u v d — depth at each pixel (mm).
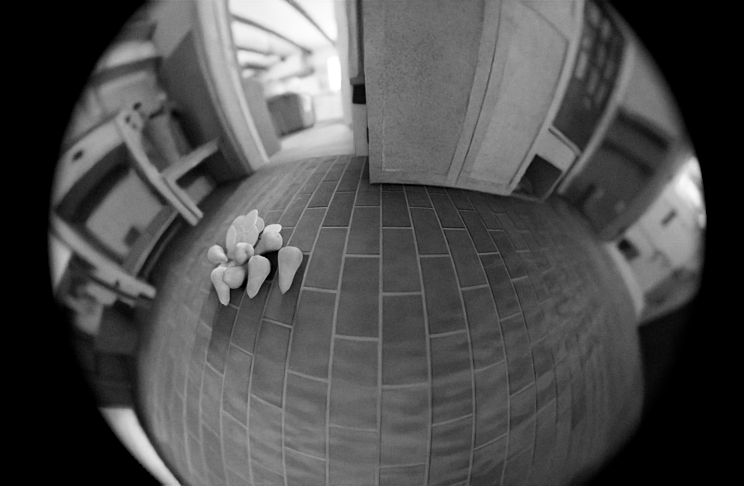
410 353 205
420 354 202
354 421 114
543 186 515
